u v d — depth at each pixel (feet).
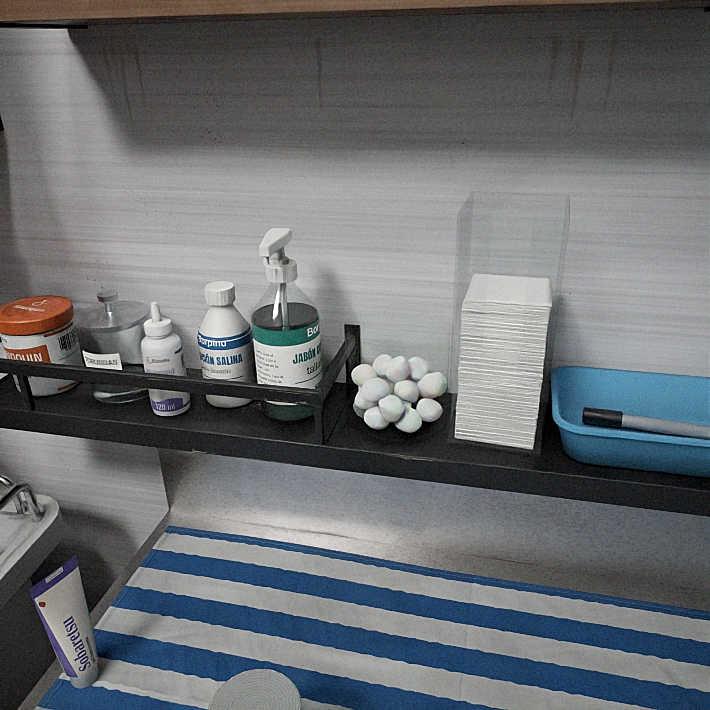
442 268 2.247
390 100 2.044
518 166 2.043
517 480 2.005
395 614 2.407
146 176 2.350
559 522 2.503
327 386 2.108
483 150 2.046
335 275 2.350
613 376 2.231
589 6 1.532
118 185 2.391
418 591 2.505
